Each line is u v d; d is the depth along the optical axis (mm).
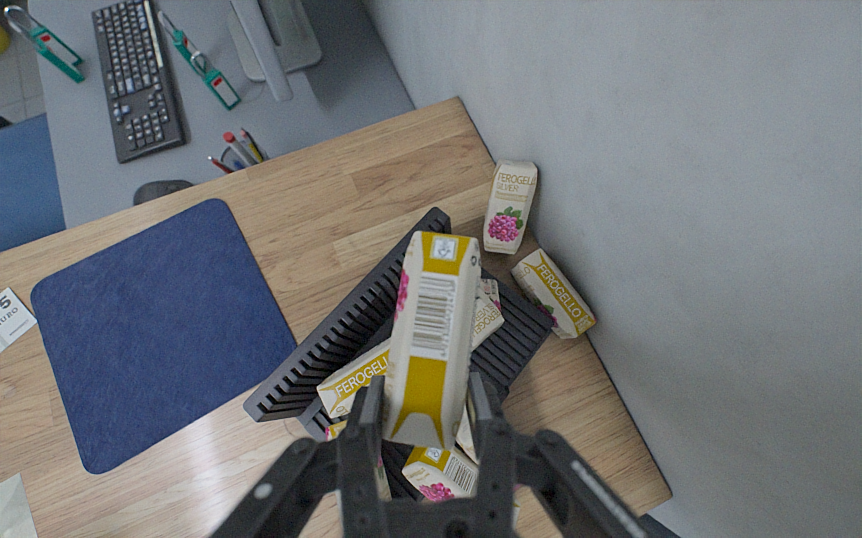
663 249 237
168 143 666
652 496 346
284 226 411
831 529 200
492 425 130
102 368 362
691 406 272
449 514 97
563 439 123
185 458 344
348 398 301
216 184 423
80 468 339
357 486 99
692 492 317
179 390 358
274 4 771
